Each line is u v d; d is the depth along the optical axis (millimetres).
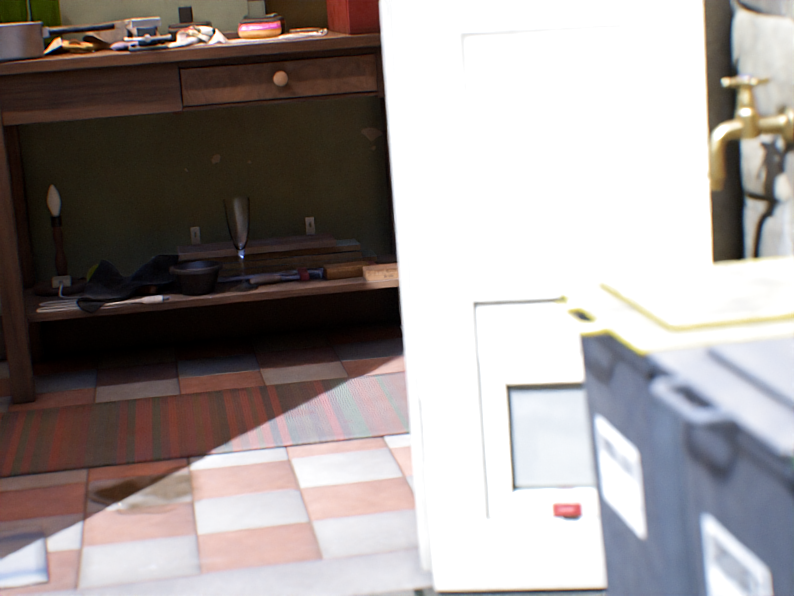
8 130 4293
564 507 2525
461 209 2462
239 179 4486
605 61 2404
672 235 2431
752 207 2548
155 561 2833
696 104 2379
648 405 1759
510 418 2613
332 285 4108
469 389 2515
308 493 3143
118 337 4504
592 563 2545
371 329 4523
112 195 4442
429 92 2434
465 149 2446
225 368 4193
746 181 2538
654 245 2437
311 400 3794
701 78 2371
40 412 3861
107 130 4410
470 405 2520
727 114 2579
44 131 4386
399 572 2687
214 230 4500
